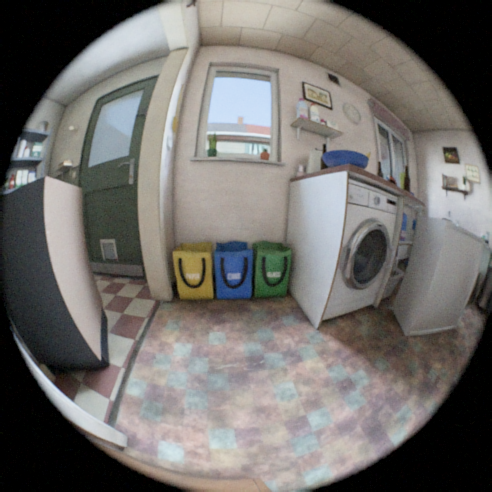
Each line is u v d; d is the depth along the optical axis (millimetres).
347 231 695
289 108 1014
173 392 377
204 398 383
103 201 989
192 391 405
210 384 454
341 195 617
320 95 973
